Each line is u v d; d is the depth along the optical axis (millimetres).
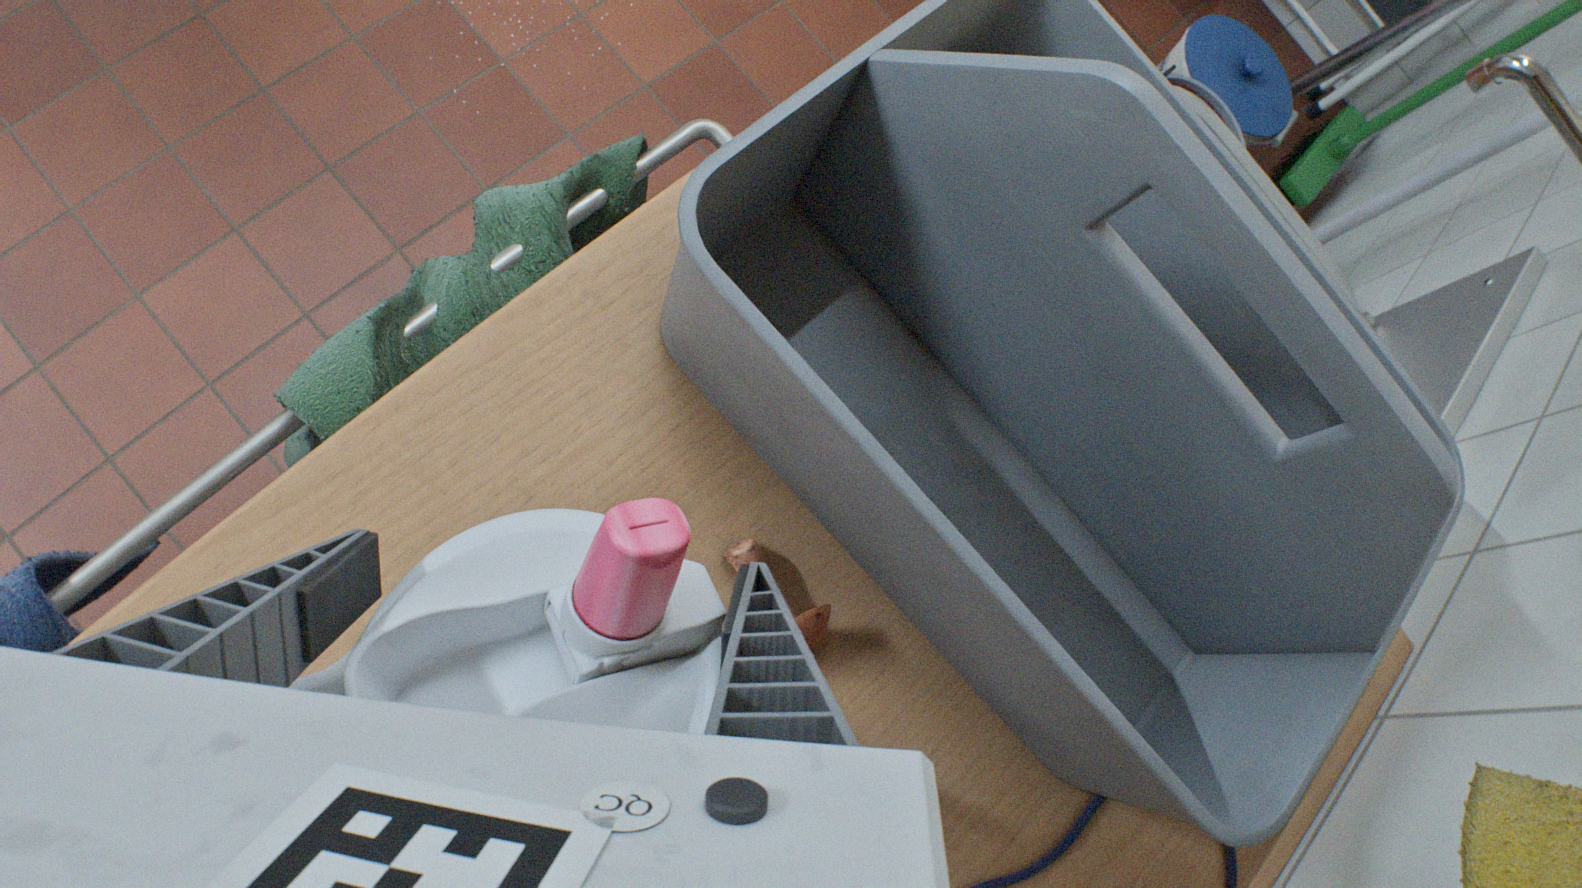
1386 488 391
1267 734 464
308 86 1397
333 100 1405
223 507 1237
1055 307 460
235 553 419
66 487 1179
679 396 501
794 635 174
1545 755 476
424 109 1446
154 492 1213
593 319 496
